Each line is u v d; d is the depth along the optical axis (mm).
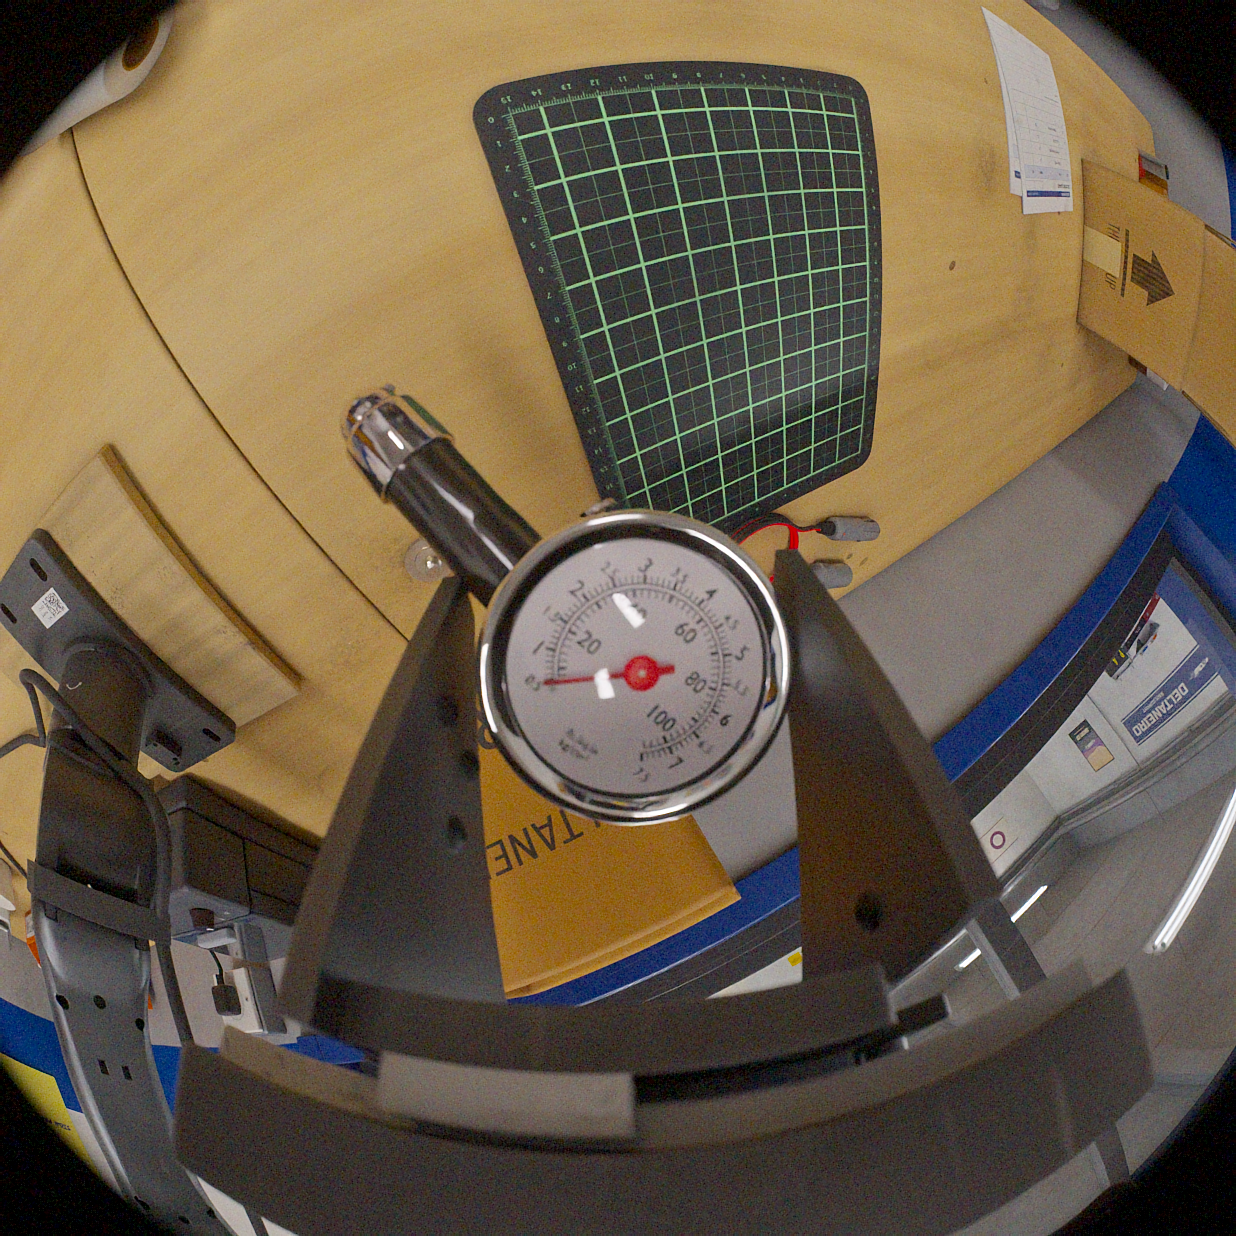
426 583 268
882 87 132
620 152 145
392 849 52
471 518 88
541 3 74
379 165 115
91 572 139
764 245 202
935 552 505
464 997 61
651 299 206
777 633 85
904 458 384
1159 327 227
